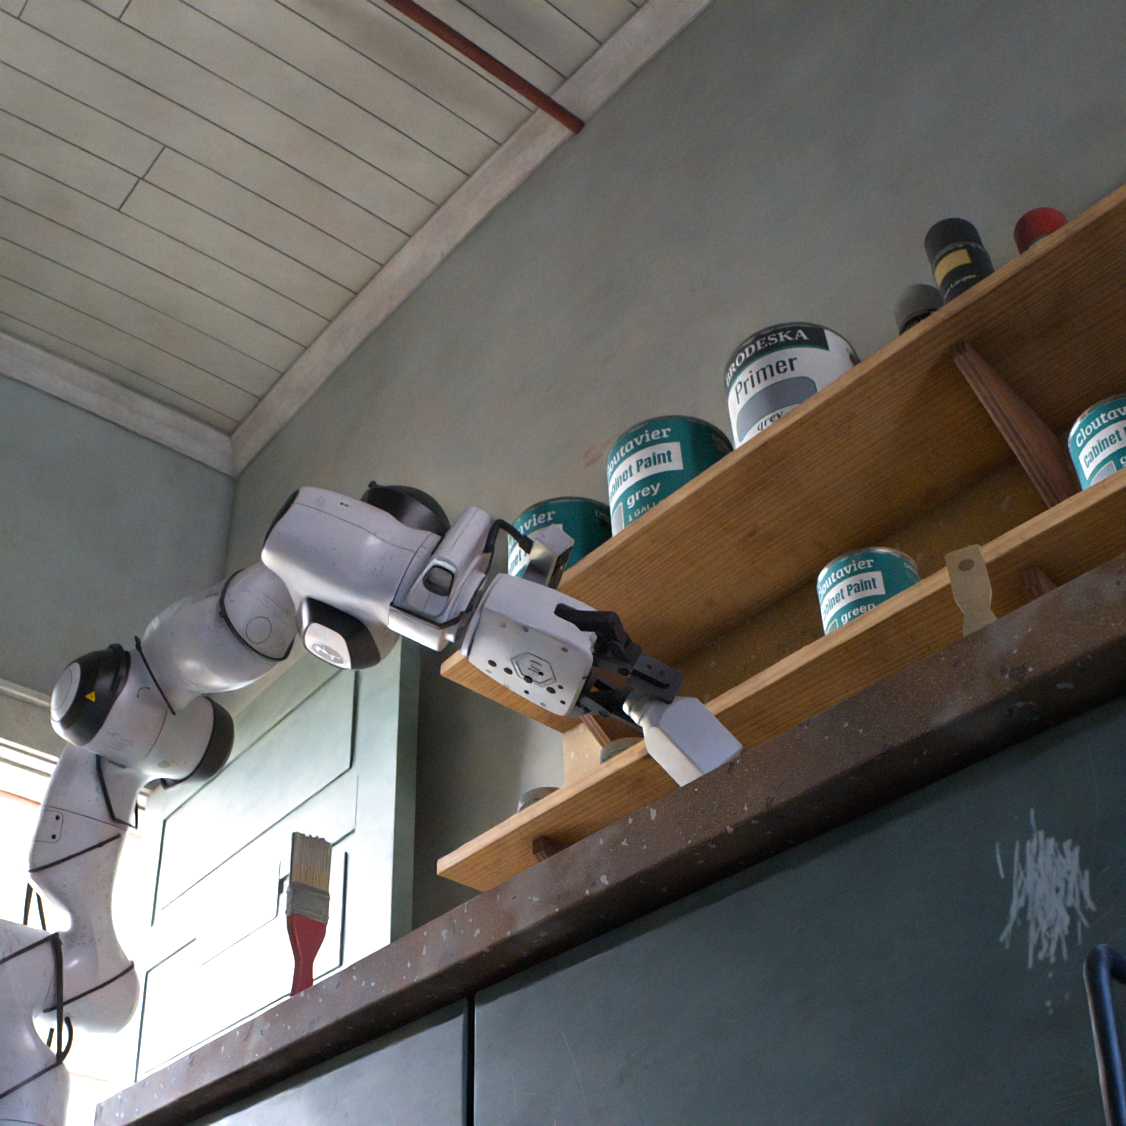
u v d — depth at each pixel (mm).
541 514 1676
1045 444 1181
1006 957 512
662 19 2139
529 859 1558
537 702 1082
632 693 1031
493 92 2361
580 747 1794
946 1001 532
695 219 1944
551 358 2210
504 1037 779
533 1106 741
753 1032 620
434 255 2716
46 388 3084
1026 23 1413
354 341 2962
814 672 1184
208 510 3315
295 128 2457
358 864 2060
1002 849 525
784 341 1358
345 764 2184
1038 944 500
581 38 2228
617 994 707
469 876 1604
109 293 2885
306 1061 980
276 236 2736
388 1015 887
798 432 1269
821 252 1668
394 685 2110
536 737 1967
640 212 2087
